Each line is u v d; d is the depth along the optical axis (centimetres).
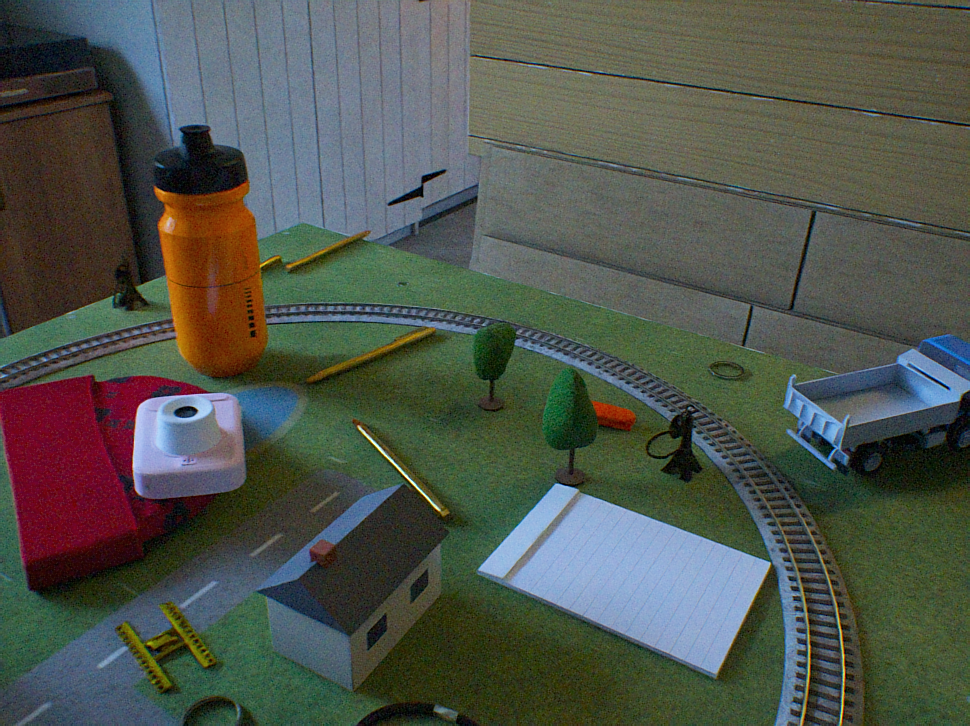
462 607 51.8
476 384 74.5
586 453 65.9
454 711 44.6
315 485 61.8
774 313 106.9
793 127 106.7
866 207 105.6
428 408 71.0
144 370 75.4
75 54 220.5
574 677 47.4
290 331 82.3
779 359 79.4
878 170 103.2
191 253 68.3
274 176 241.2
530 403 71.9
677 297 113.4
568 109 122.6
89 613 50.8
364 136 267.0
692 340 82.4
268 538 56.8
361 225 277.5
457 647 49.1
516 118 127.8
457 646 49.2
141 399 67.2
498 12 122.8
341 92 253.5
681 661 48.3
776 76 105.5
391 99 272.5
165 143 214.3
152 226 230.5
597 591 52.6
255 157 233.7
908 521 59.6
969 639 50.4
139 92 212.3
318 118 248.8
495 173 125.5
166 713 44.9
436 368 76.7
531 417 70.1
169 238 68.4
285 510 59.3
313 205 257.0
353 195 270.4
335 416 69.7
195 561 54.8
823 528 58.8
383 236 294.5
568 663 48.2
